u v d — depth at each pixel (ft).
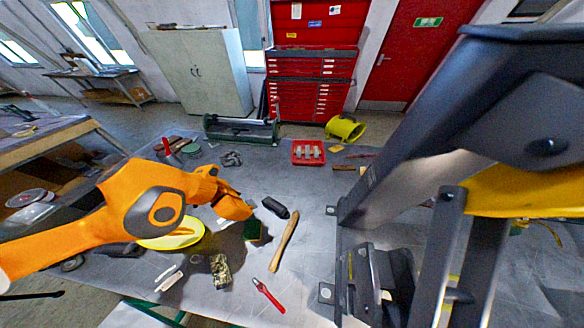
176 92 9.402
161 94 11.998
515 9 5.884
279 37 6.937
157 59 7.956
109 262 1.854
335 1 5.661
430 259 0.634
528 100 0.422
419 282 0.664
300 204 2.389
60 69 10.963
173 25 7.332
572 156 0.332
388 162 0.925
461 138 0.594
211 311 1.523
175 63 7.967
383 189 1.044
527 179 0.420
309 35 6.695
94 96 11.424
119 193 0.810
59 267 1.825
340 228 1.871
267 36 8.035
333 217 2.222
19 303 3.597
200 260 1.791
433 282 0.600
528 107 0.419
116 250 1.729
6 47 11.099
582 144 0.322
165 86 11.350
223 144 3.599
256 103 11.215
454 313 0.643
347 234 1.775
